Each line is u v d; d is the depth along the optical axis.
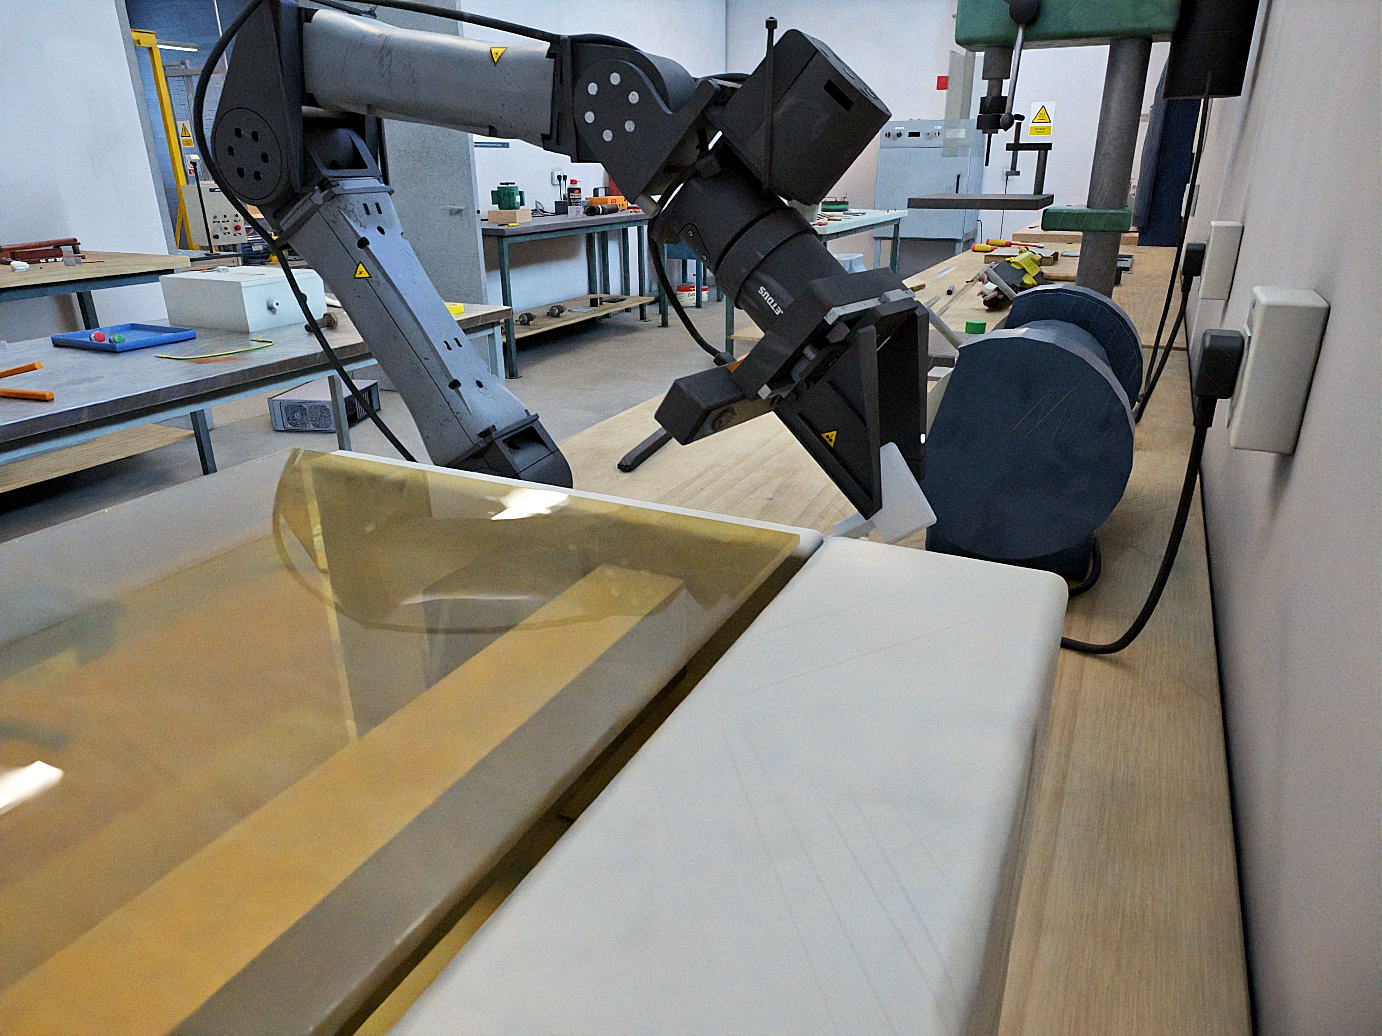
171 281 2.297
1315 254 0.572
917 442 0.521
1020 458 0.687
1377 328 0.393
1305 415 0.516
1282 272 0.700
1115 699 0.608
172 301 2.321
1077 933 0.425
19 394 1.612
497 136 0.527
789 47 0.449
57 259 3.383
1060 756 0.551
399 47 0.524
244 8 0.517
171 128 7.940
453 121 0.534
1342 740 0.341
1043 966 0.408
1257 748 0.489
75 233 3.817
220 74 10.780
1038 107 7.926
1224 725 0.607
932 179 7.792
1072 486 0.677
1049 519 0.693
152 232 4.110
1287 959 0.363
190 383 1.744
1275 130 0.916
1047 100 7.880
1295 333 0.507
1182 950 0.416
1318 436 0.472
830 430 0.484
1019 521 0.703
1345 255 0.483
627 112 0.478
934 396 0.710
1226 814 0.501
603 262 7.459
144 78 12.501
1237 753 0.544
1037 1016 0.384
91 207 3.858
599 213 6.342
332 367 2.092
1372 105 0.480
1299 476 0.503
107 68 3.829
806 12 8.495
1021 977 0.402
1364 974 0.277
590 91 0.481
